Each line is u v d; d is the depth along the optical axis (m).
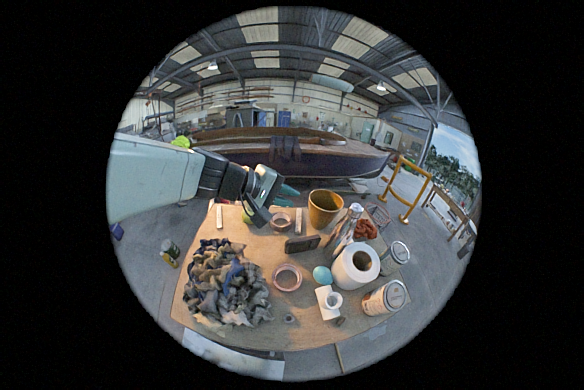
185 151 0.088
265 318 0.200
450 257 0.708
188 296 0.178
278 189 0.253
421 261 0.924
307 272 0.371
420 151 4.445
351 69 3.920
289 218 0.538
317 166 1.279
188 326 0.105
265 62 4.155
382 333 0.351
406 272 0.864
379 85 3.183
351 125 8.522
